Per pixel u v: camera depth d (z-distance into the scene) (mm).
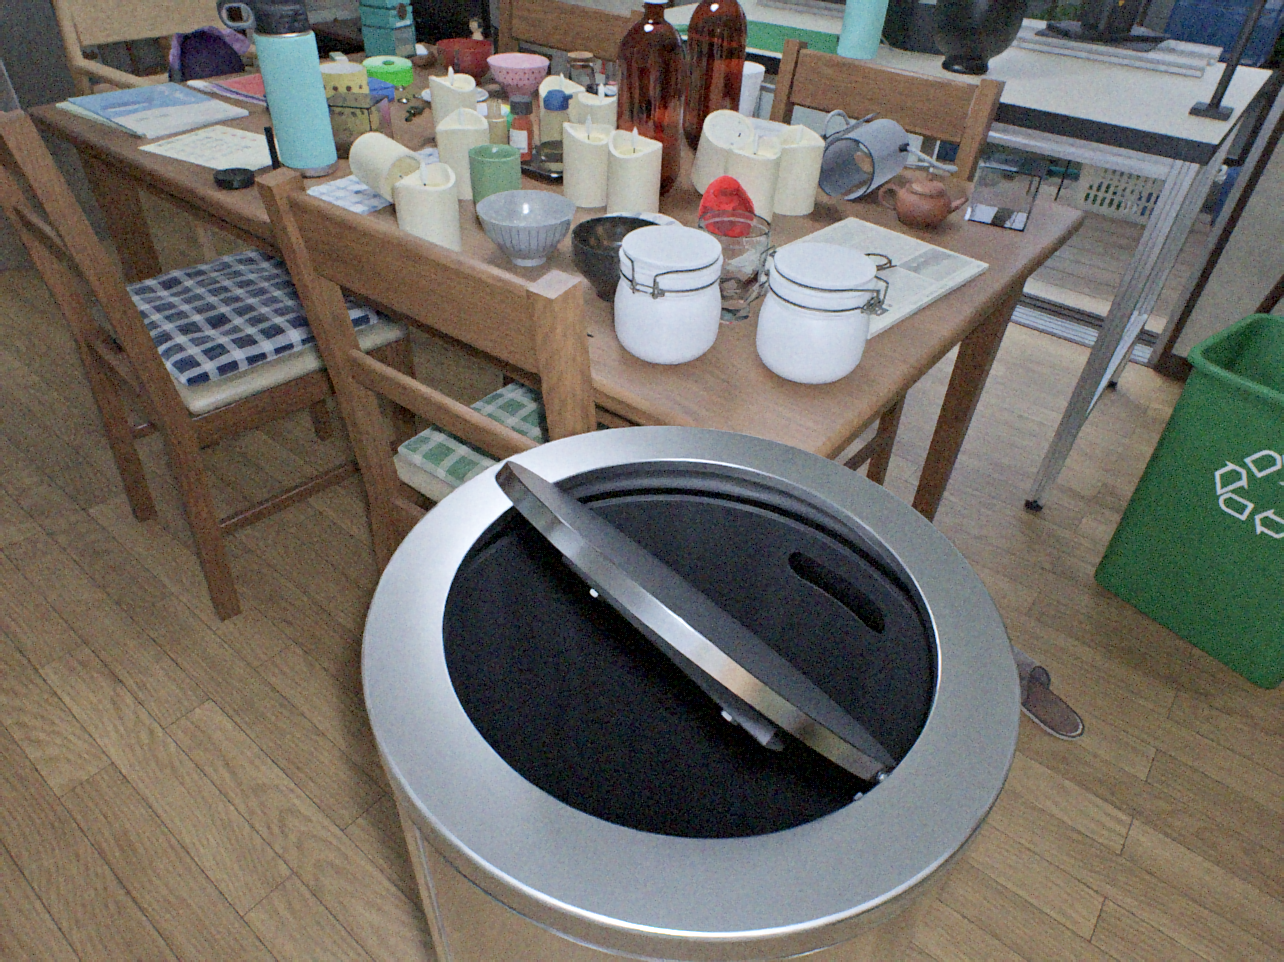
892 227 1120
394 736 413
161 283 1401
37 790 1174
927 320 907
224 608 1417
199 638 1400
